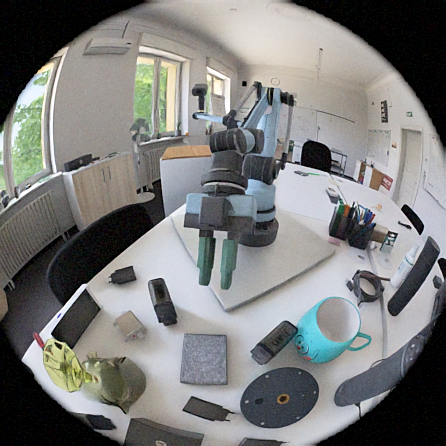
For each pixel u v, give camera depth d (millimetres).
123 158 1922
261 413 147
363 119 3439
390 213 879
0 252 653
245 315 354
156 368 237
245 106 5192
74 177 1370
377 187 3004
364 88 2598
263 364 252
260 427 126
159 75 2360
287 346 281
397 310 233
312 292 395
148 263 479
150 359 252
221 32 1874
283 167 474
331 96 3627
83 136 1569
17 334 385
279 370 221
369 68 1253
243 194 252
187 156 1518
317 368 221
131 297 375
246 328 326
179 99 3196
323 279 429
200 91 583
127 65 1504
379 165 3004
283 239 560
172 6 623
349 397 103
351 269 450
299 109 2673
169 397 186
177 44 1881
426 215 1072
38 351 143
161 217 2157
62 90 871
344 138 4213
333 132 4315
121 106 1889
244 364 256
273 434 103
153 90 2471
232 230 237
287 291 405
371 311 303
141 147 2601
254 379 219
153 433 82
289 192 969
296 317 339
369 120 3226
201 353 260
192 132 3710
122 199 2119
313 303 366
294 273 434
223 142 251
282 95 390
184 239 551
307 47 1836
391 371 58
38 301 853
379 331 241
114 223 538
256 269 450
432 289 222
